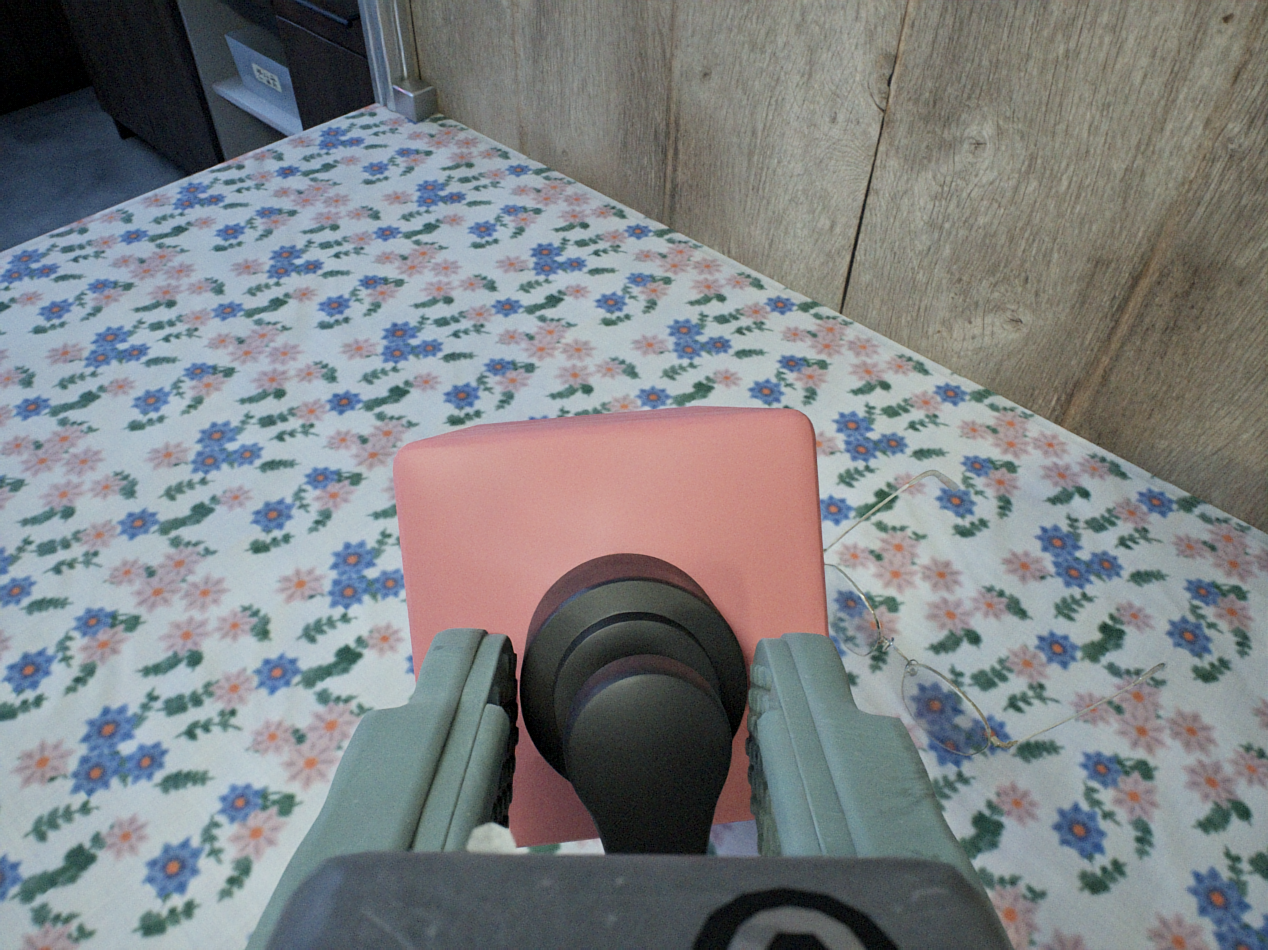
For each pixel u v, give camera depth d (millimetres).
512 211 739
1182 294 486
